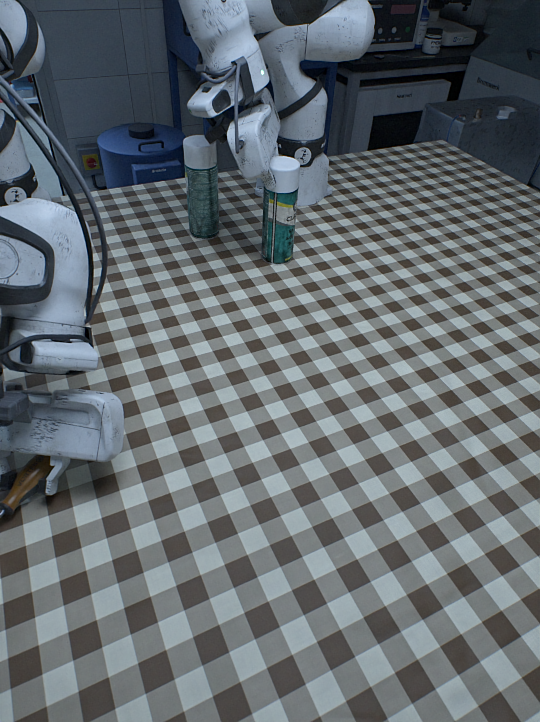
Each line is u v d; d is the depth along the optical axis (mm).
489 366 776
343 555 545
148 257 957
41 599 498
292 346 789
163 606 498
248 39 706
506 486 618
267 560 537
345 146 2355
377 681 459
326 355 778
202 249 986
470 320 858
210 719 433
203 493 592
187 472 612
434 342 812
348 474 621
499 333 836
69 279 538
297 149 1059
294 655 472
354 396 717
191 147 885
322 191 1159
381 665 469
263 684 453
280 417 682
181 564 530
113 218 1060
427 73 2292
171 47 2214
